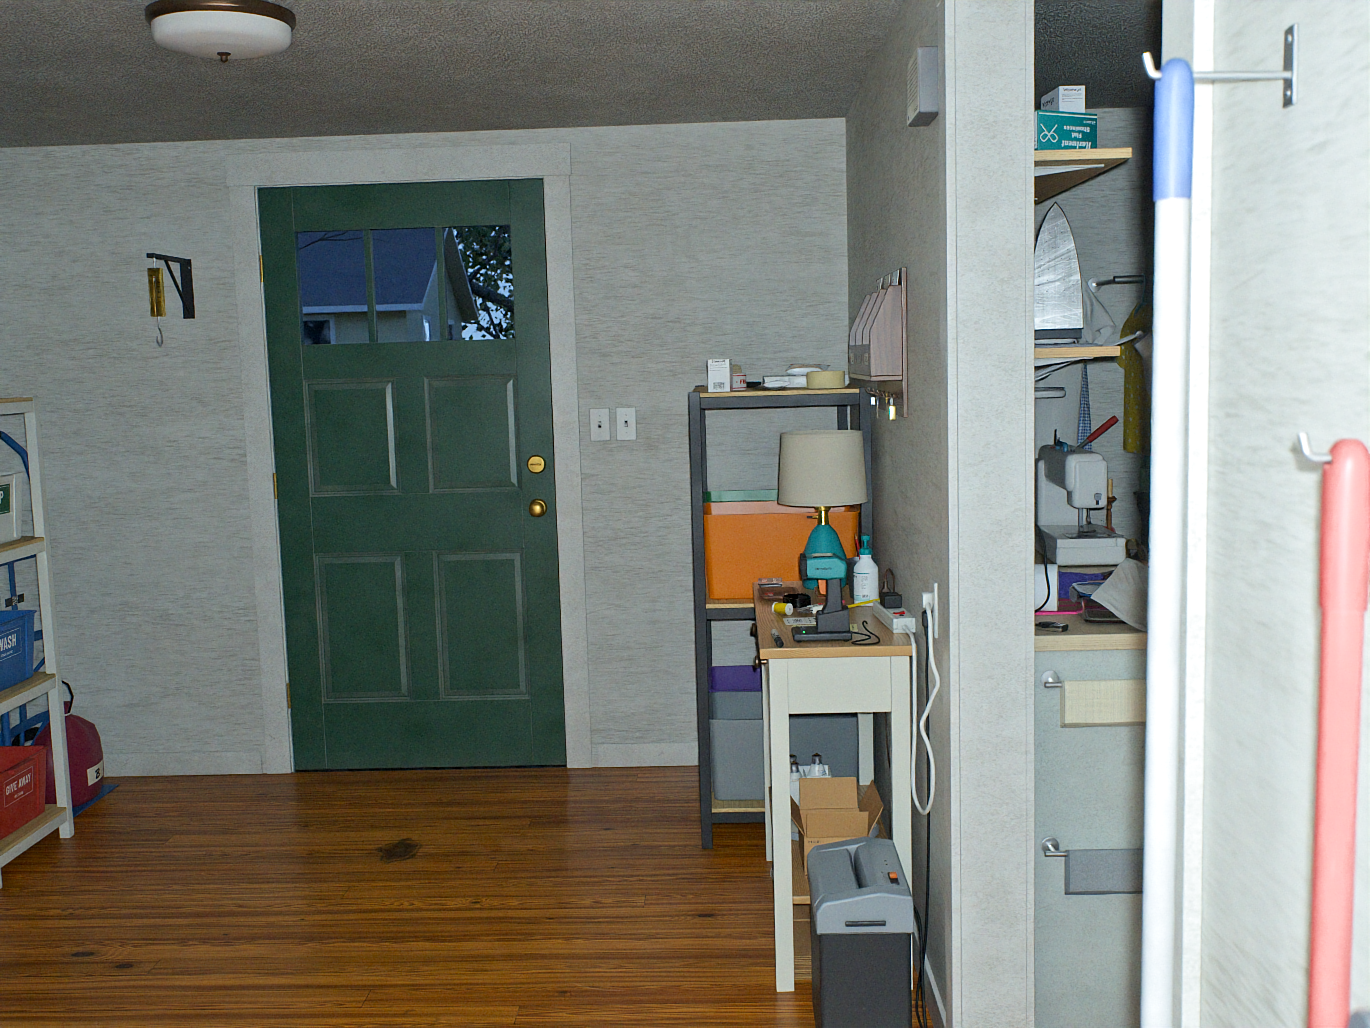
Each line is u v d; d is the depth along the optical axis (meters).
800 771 3.805
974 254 2.428
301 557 4.774
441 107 4.145
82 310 4.701
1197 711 1.203
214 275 4.672
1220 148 1.132
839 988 2.695
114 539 4.789
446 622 4.788
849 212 4.481
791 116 4.487
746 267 4.612
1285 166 1.002
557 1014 3.012
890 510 3.543
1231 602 1.134
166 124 4.294
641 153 4.580
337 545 4.766
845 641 3.027
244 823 4.337
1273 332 1.032
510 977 3.200
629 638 4.769
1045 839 2.747
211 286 4.677
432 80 3.744
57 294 4.697
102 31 3.098
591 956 3.299
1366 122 0.875
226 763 4.856
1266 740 1.066
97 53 3.310
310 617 4.798
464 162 4.583
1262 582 1.066
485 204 4.616
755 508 4.258
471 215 4.622
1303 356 0.980
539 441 4.701
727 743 4.013
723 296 4.625
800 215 4.586
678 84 3.901
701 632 3.920
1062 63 3.767
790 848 3.049
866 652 2.972
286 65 3.504
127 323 4.701
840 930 2.677
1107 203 4.549
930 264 2.745
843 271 4.603
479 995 3.114
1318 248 0.950
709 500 4.619
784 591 3.659
